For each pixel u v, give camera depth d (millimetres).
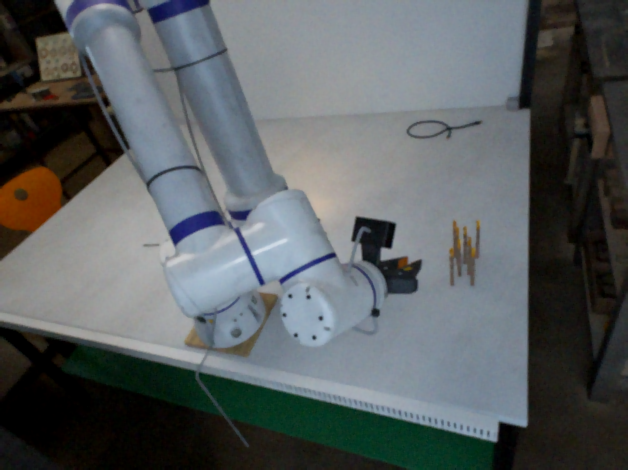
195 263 614
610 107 1407
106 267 1534
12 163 4798
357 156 1692
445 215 1316
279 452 1697
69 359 2020
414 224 1319
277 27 1811
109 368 1920
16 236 3524
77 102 2784
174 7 775
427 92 1781
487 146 1534
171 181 646
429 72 1723
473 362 943
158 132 664
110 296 1408
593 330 1620
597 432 1493
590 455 1448
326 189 1573
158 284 1396
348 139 1810
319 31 1762
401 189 1466
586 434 1496
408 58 1714
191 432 1852
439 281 1131
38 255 1703
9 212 2307
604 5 2023
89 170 4170
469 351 964
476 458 1307
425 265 1185
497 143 1533
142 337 1236
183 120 2349
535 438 1523
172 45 813
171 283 605
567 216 2265
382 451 1385
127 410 2013
